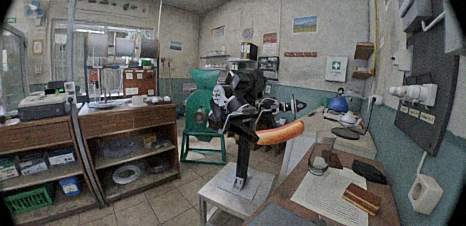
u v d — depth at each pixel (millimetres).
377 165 450
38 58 1482
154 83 1613
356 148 666
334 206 292
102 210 911
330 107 1208
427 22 192
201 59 4110
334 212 273
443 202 99
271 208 162
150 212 1036
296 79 2317
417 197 159
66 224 648
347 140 729
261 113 388
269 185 923
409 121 298
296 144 967
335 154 556
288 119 2518
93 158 937
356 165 459
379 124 664
